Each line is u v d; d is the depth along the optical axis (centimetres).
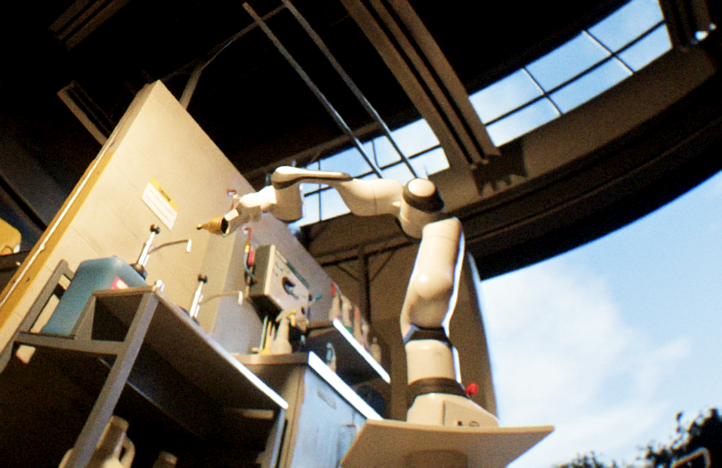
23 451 88.4
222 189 221.5
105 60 694.9
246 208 108.2
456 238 75.8
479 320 193.8
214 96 669.5
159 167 199.7
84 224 153.0
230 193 222.5
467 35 439.1
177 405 90.9
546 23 344.8
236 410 96.8
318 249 383.4
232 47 614.8
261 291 155.2
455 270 69.2
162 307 86.7
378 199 99.4
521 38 366.0
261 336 149.2
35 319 118.3
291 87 594.4
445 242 75.8
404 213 92.3
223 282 156.5
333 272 343.4
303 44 557.7
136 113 217.3
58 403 103.9
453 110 222.8
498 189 239.8
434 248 76.0
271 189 122.3
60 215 159.0
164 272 162.0
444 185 276.5
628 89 179.2
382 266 306.5
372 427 42.8
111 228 159.7
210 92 609.9
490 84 383.5
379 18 229.3
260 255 175.1
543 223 215.9
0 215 613.0
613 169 181.3
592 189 188.5
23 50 786.3
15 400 97.8
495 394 145.7
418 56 227.1
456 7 436.1
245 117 600.6
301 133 591.8
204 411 93.7
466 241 258.0
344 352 156.7
